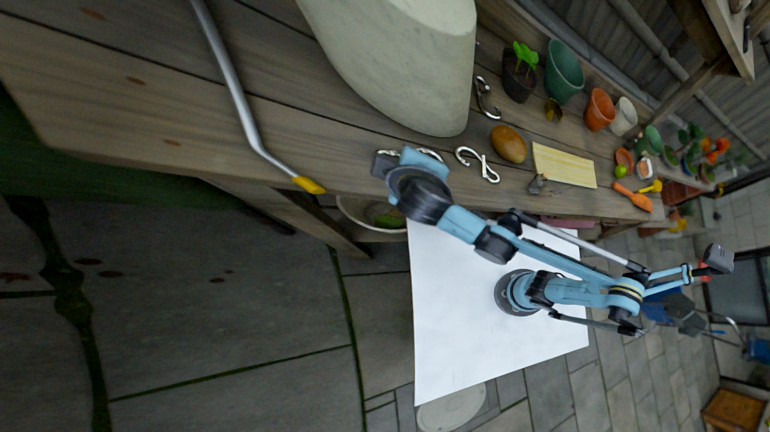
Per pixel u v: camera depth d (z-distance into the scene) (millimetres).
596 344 1757
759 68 1196
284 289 879
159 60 367
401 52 359
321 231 642
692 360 2735
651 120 1063
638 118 1045
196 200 640
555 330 757
